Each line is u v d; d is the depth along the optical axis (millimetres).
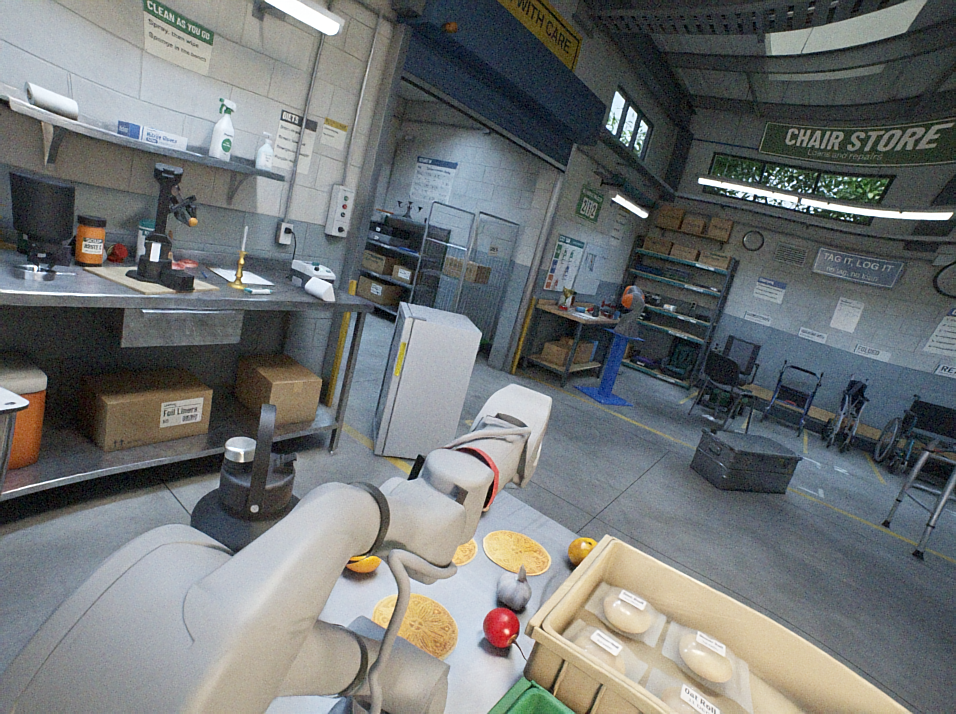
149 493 2013
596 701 547
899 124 3658
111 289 1650
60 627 172
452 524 379
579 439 4014
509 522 986
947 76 4820
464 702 565
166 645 163
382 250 7043
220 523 483
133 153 2077
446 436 2941
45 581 1538
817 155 3916
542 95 3854
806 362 6555
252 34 2298
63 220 1622
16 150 1831
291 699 514
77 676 165
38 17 1810
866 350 6131
